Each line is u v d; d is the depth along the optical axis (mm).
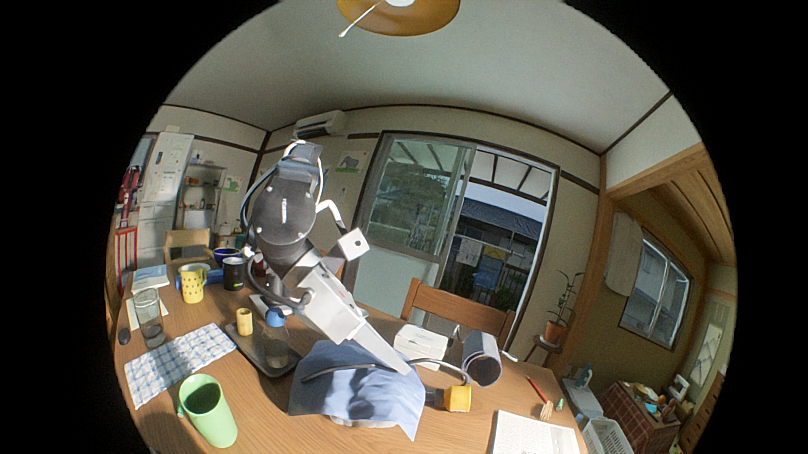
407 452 224
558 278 1481
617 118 543
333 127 1661
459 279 6385
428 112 1535
